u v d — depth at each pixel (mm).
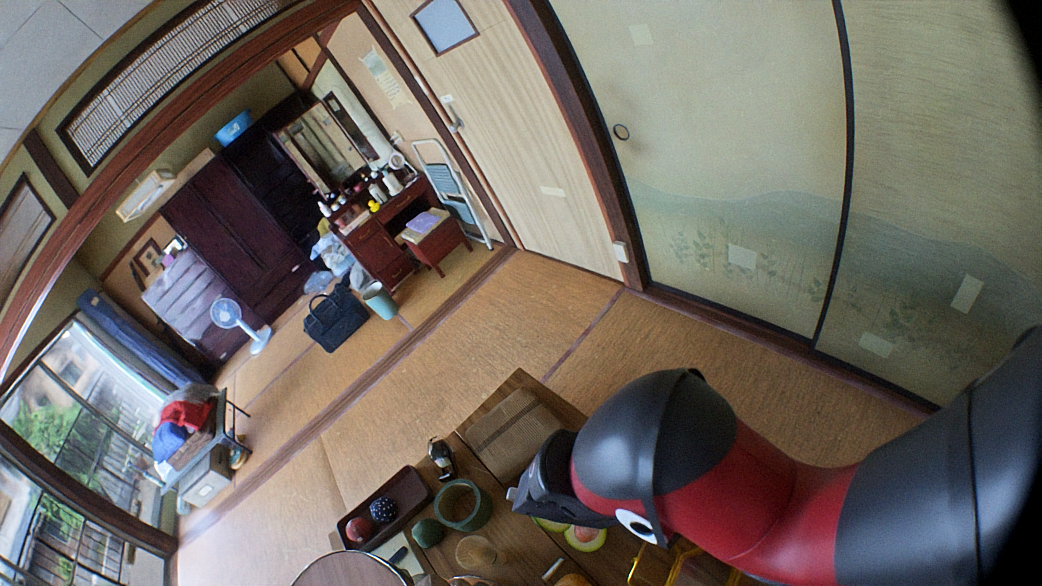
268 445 2181
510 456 569
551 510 308
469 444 677
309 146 2502
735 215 876
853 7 212
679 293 1367
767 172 686
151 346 3067
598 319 1561
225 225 3333
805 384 763
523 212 1956
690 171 930
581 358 1465
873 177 376
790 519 104
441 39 1357
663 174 1036
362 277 3127
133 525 1541
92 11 716
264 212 3490
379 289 2581
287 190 3550
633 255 1394
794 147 567
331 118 2514
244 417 2641
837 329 658
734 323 1115
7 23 354
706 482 140
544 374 1517
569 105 1093
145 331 3428
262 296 3712
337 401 2162
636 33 740
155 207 3348
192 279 3418
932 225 250
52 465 1233
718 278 1106
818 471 113
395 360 2166
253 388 2935
